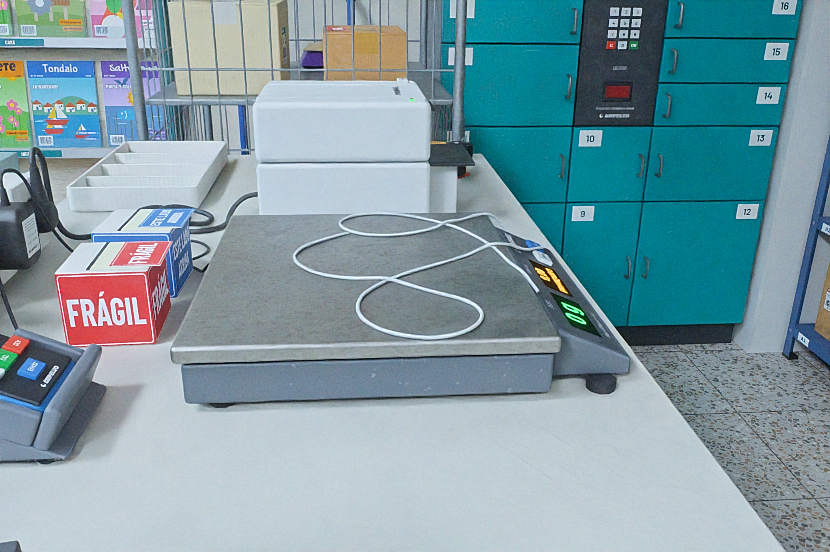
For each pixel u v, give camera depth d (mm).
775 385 2428
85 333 652
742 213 2468
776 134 2380
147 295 646
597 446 530
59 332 684
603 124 2318
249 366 550
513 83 2247
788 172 2403
